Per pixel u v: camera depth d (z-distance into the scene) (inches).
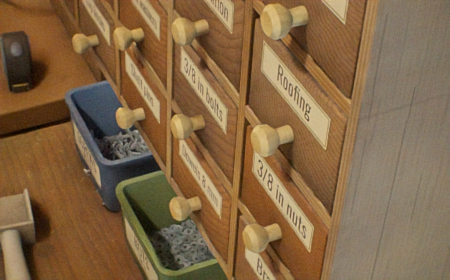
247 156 24.84
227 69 24.57
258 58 22.63
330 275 21.95
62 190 44.02
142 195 40.50
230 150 25.85
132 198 40.34
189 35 24.67
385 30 17.62
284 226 23.77
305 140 21.42
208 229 29.27
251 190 25.19
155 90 30.58
